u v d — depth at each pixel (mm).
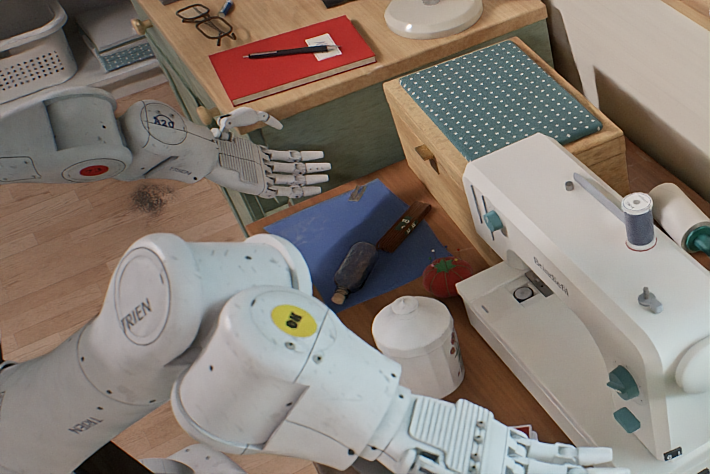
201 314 651
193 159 1312
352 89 1554
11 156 1173
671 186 1482
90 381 725
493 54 1541
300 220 1552
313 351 642
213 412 647
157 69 3152
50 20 3118
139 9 1959
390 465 684
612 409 1170
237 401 641
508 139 1387
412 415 699
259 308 643
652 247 1071
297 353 633
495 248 1237
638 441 1136
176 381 670
